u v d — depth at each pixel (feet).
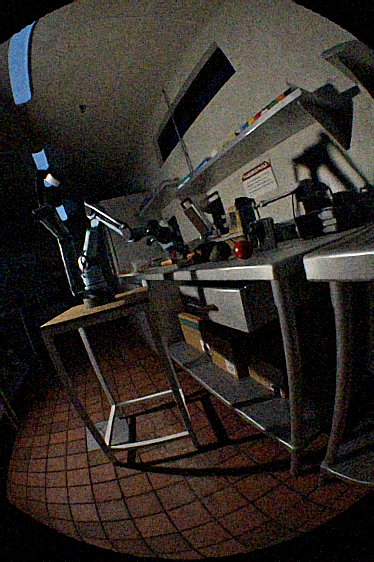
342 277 1.076
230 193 5.628
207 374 4.150
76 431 3.996
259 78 3.316
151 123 8.576
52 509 1.342
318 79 2.269
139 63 4.847
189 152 6.728
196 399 4.673
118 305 2.893
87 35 2.871
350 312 1.213
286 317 1.653
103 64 4.397
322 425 1.909
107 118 7.474
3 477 1.663
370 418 1.673
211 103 4.932
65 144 8.149
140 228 2.901
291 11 1.289
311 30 1.494
